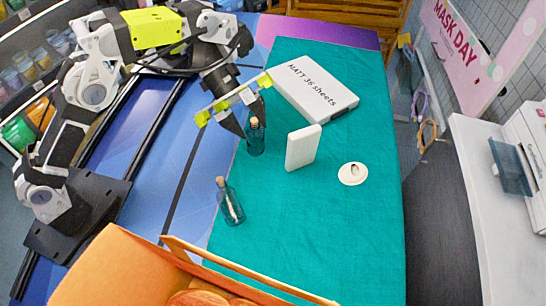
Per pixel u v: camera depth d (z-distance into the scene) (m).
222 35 0.403
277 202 0.514
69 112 0.301
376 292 0.417
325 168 0.564
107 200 0.455
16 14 0.680
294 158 0.515
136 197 0.501
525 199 0.503
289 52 0.812
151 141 0.575
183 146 0.582
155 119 0.599
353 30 0.932
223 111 0.479
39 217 0.336
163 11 0.344
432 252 0.664
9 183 1.367
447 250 0.593
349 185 0.543
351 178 0.541
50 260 0.402
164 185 0.522
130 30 0.297
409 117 1.894
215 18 0.369
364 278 0.432
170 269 0.326
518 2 0.821
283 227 0.484
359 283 0.427
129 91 0.665
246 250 0.455
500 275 0.406
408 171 1.606
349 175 0.544
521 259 0.422
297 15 1.554
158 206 0.494
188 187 0.523
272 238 0.470
